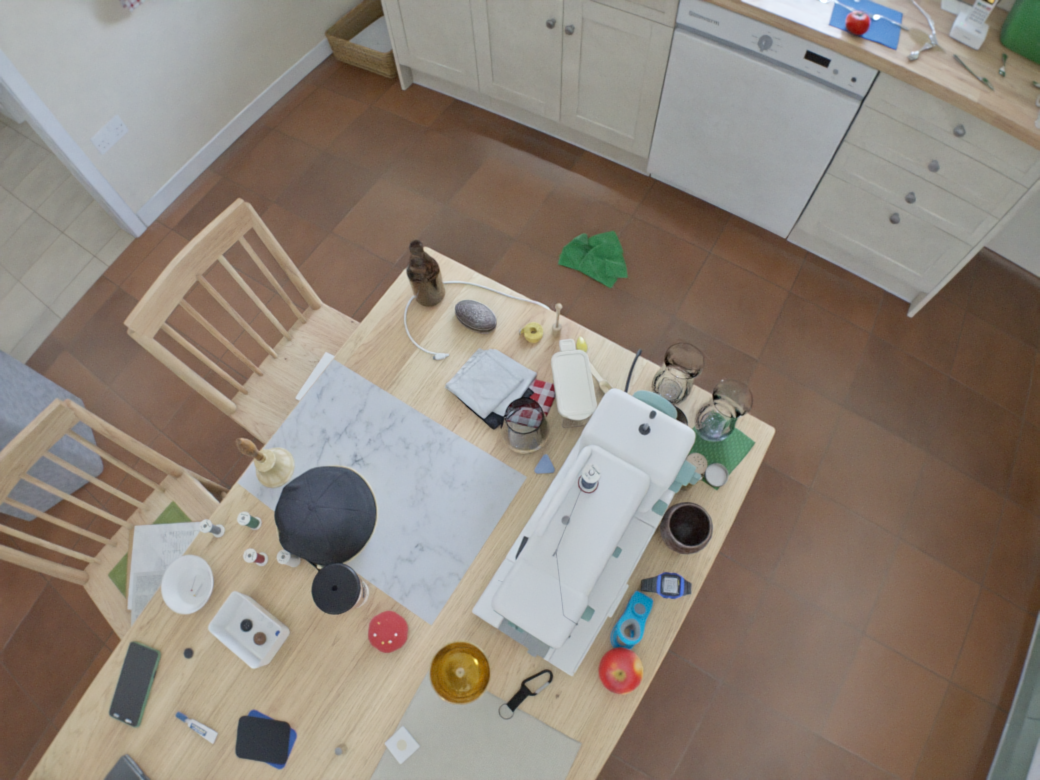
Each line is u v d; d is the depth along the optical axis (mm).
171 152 2309
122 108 2005
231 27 2232
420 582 1027
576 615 726
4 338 2190
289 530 965
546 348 1206
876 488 1785
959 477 1780
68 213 2458
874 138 1583
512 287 2153
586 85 2060
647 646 966
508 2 1923
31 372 1759
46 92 1711
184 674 969
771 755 1490
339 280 2203
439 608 1007
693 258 2173
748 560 1721
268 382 1533
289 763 906
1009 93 1284
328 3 2605
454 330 1233
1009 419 1850
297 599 1022
